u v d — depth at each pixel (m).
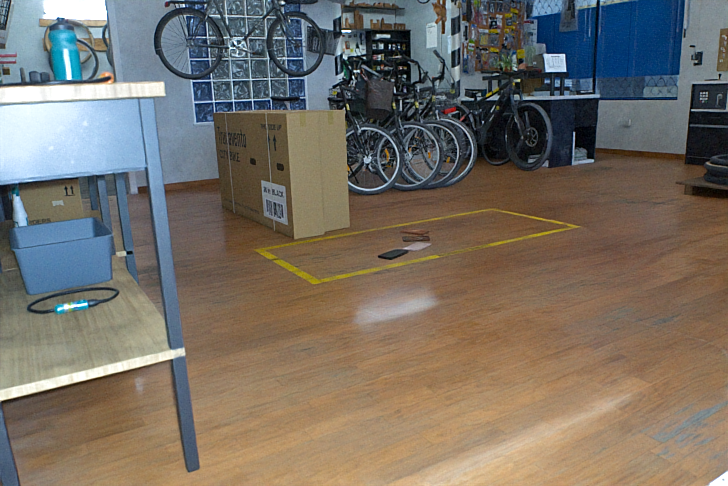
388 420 1.569
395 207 4.507
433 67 10.423
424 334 2.122
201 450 1.462
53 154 1.095
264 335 2.167
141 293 1.683
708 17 6.223
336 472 1.358
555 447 1.417
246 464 1.400
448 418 1.567
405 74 11.126
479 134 6.687
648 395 1.635
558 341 2.016
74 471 1.388
